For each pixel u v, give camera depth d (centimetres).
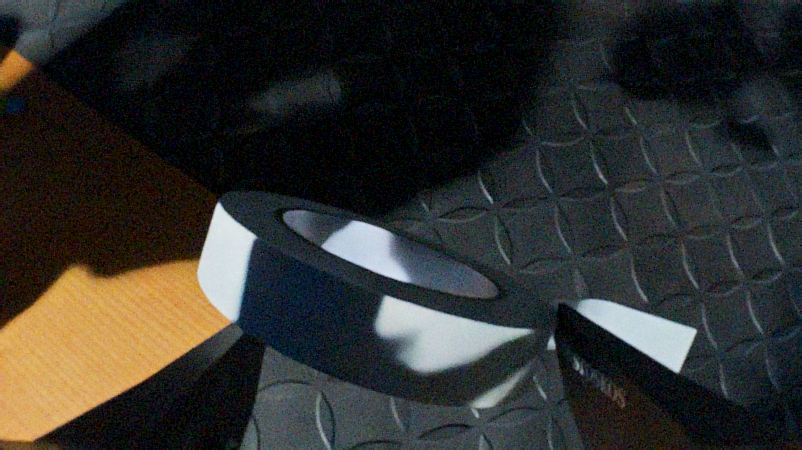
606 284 32.3
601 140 35.9
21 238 30.2
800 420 30.1
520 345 10.3
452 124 35.3
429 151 34.5
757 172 36.3
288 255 9.4
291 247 10.0
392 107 35.4
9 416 26.6
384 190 33.3
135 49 35.6
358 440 28.2
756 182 36.0
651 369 8.9
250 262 9.9
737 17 41.9
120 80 34.7
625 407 8.8
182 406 8.6
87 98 34.0
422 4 38.7
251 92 35.0
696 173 35.7
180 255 30.8
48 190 31.4
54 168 32.0
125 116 33.8
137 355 28.6
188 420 8.8
